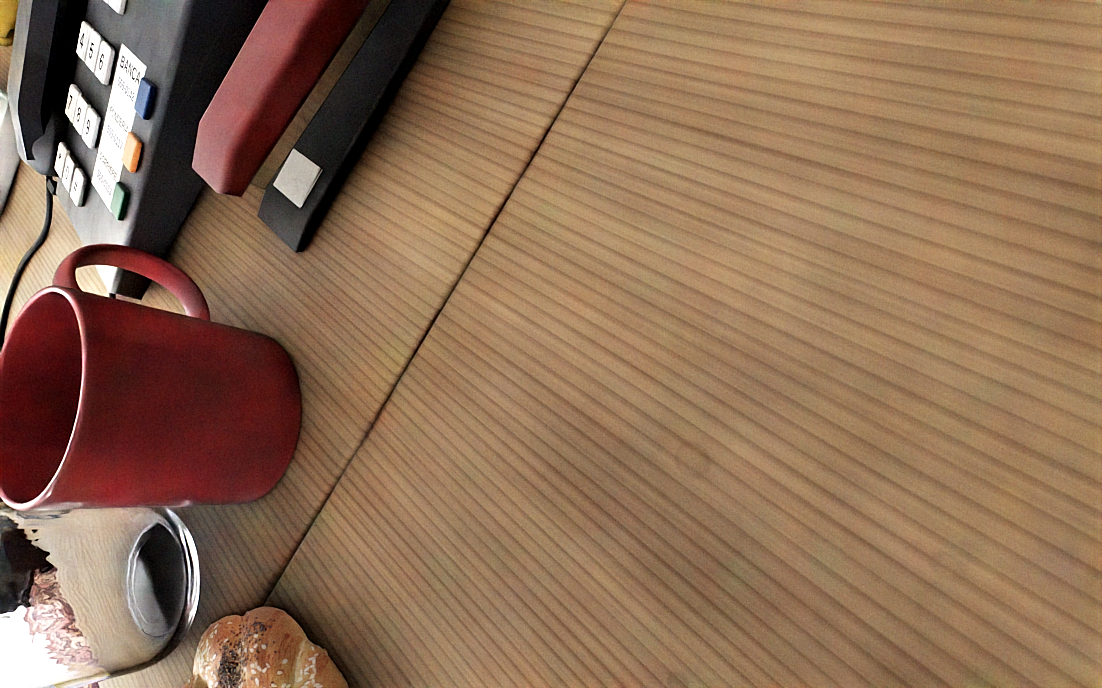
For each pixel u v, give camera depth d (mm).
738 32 175
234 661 231
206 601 288
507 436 202
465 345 218
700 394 167
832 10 161
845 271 151
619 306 185
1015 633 124
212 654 239
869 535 140
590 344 189
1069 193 129
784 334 157
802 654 145
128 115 326
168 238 345
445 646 205
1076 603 120
